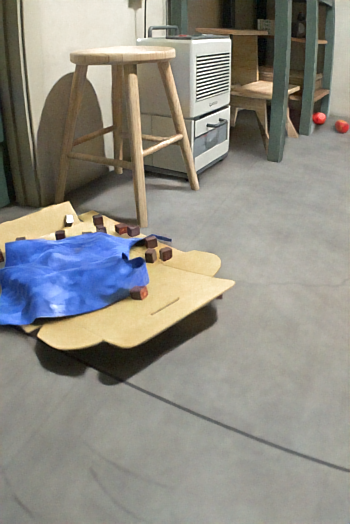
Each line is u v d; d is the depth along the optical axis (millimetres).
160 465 547
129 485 519
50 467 539
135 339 664
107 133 1450
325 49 2147
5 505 478
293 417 611
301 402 635
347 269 962
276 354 732
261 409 628
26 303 809
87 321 760
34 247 963
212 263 884
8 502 483
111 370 705
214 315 829
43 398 649
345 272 952
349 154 1749
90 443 578
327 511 463
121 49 1118
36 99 1113
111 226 1139
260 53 2364
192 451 567
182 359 727
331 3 1940
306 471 525
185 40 1182
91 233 1047
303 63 2352
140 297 799
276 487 508
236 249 1044
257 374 692
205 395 657
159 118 1355
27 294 808
